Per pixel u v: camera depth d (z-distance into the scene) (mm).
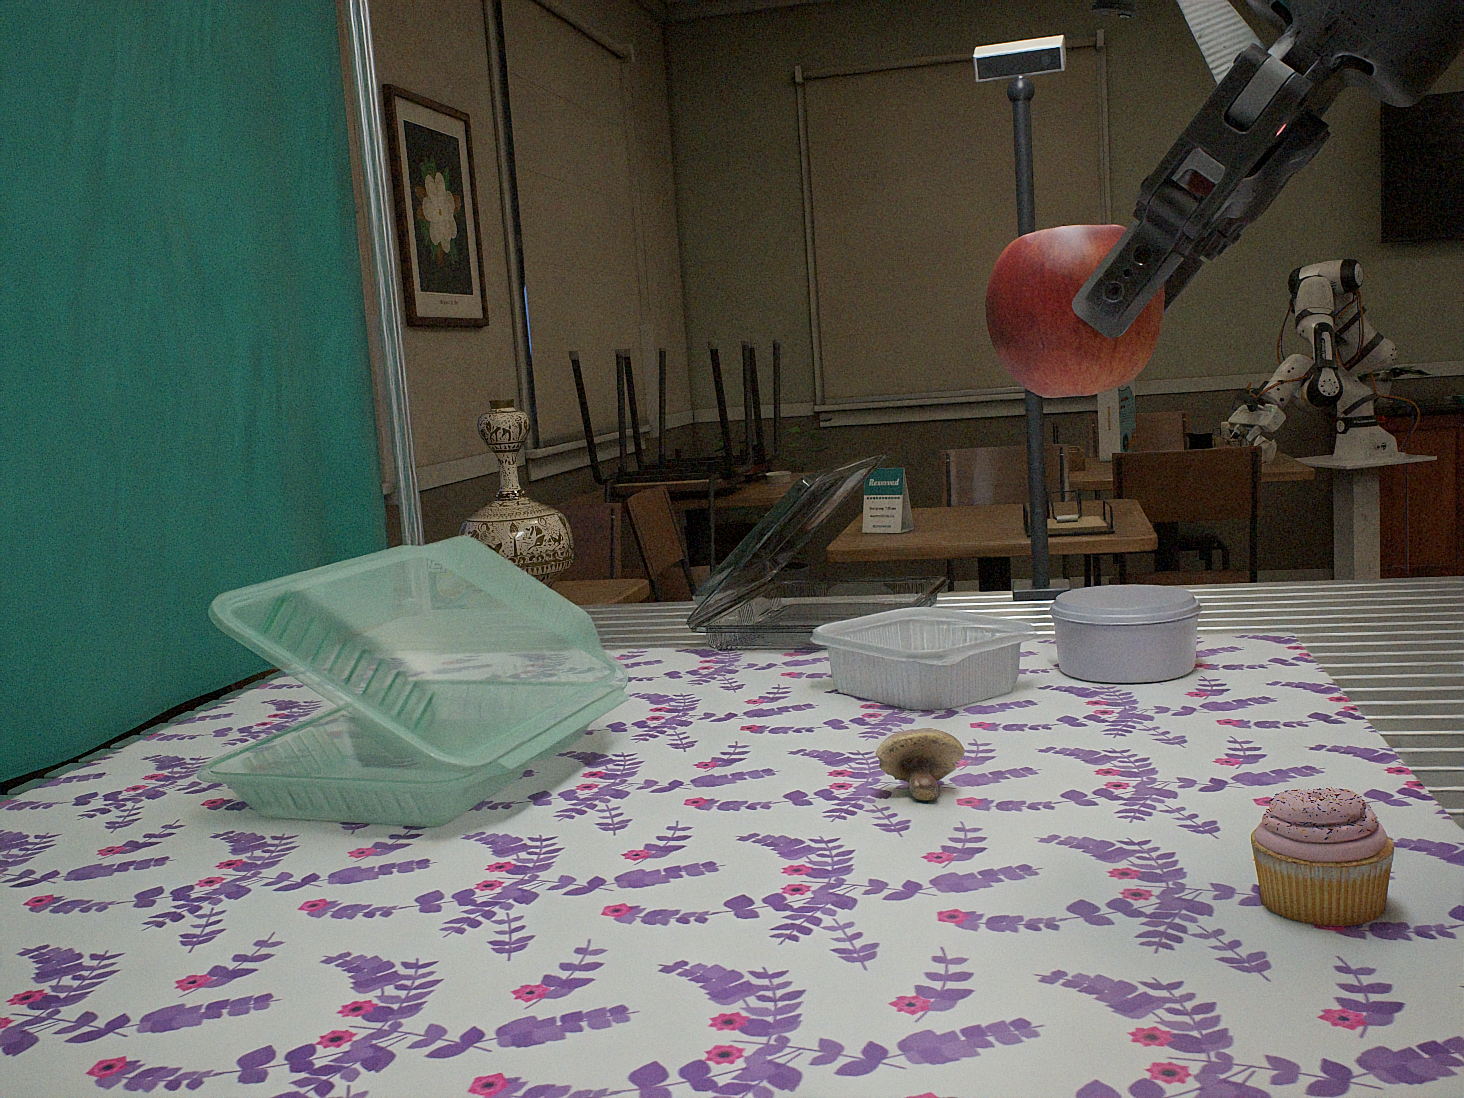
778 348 5034
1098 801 817
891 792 860
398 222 3544
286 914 732
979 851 750
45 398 1090
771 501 4235
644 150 5828
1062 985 589
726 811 847
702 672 1228
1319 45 465
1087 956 615
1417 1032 530
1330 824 625
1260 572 5994
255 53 1412
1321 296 4208
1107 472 4199
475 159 4063
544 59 4549
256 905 748
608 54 5241
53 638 1081
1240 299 5853
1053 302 517
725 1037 565
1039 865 724
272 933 708
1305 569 5953
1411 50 463
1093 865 719
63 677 1089
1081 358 522
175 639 1253
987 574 3244
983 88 5906
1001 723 997
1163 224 477
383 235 1599
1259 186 483
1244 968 593
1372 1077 502
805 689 1139
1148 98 5812
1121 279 494
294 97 1500
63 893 788
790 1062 541
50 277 1100
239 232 1365
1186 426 5123
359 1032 593
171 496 1250
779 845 782
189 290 1293
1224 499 3553
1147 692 1053
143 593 1206
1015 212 5956
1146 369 5976
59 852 861
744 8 6081
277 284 1435
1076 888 691
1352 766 847
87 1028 615
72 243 1126
